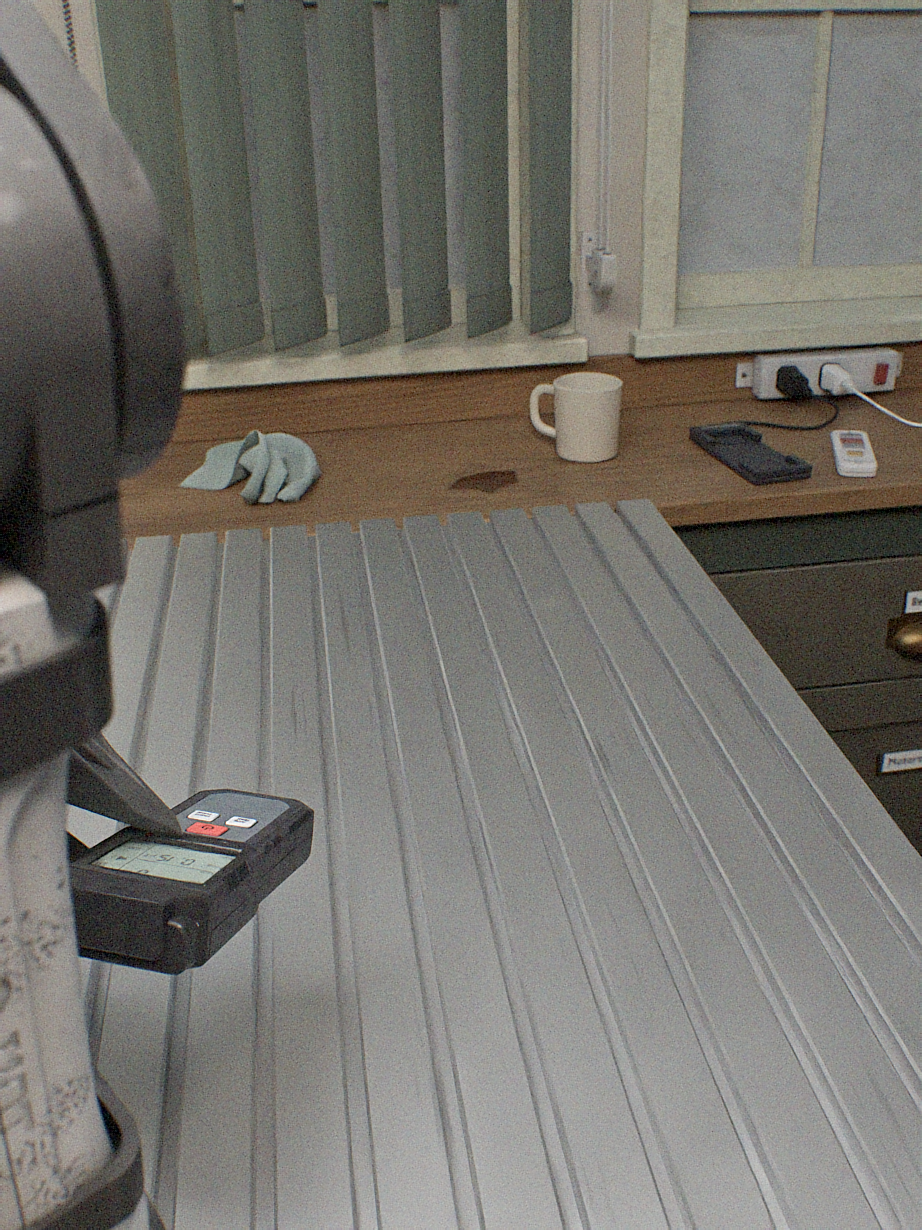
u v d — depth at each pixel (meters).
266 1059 0.578
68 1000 0.235
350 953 0.642
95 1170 0.268
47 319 0.161
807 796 0.757
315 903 0.660
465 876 0.678
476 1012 0.586
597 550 1.092
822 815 0.739
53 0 1.291
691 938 0.628
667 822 0.717
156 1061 0.562
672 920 0.641
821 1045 0.561
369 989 0.601
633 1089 0.556
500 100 1.366
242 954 0.626
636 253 1.516
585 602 0.981
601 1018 0.581
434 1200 0.493
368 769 0.775
